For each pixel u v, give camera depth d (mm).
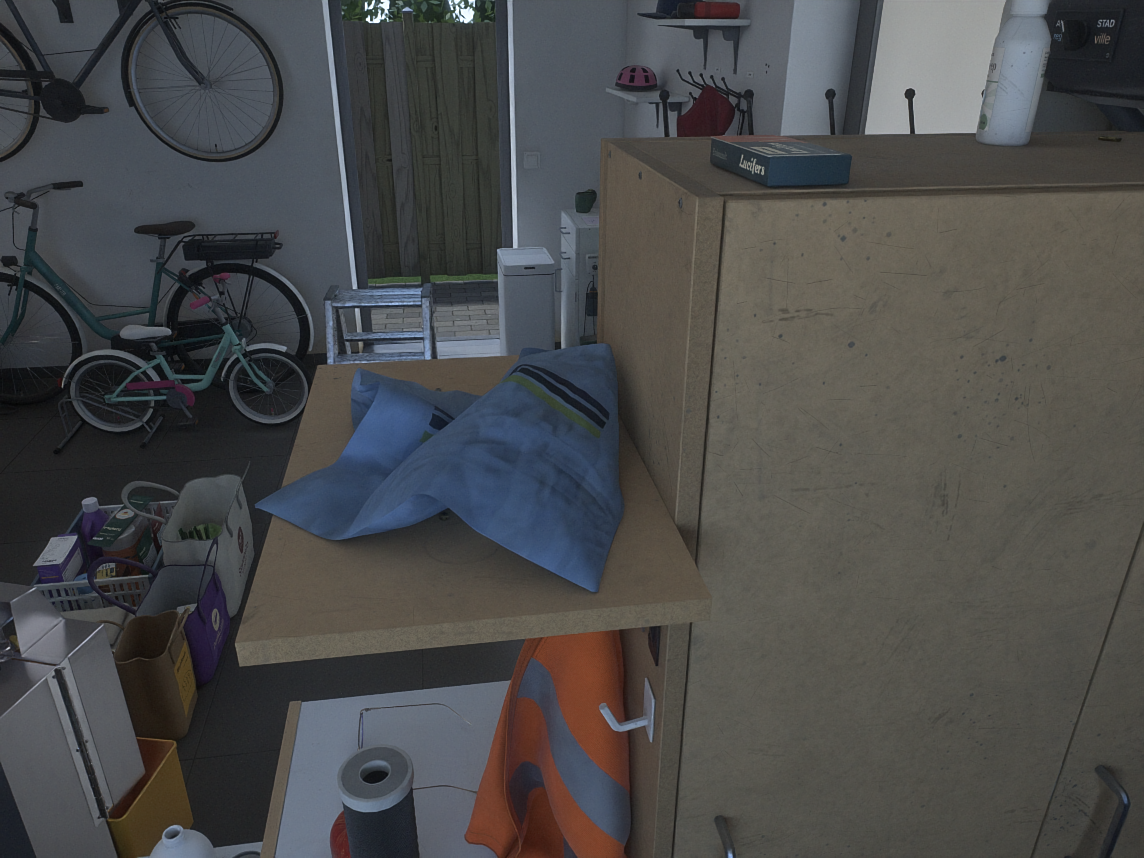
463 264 6496
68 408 4376
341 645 528
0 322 4581
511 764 907
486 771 904
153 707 2285
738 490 637
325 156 4484
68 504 3505
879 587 699
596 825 847
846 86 2568
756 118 2777
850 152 739
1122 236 597
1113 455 679
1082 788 851
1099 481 688
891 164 676
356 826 744
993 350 620
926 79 2182
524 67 4453
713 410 605
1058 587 730
